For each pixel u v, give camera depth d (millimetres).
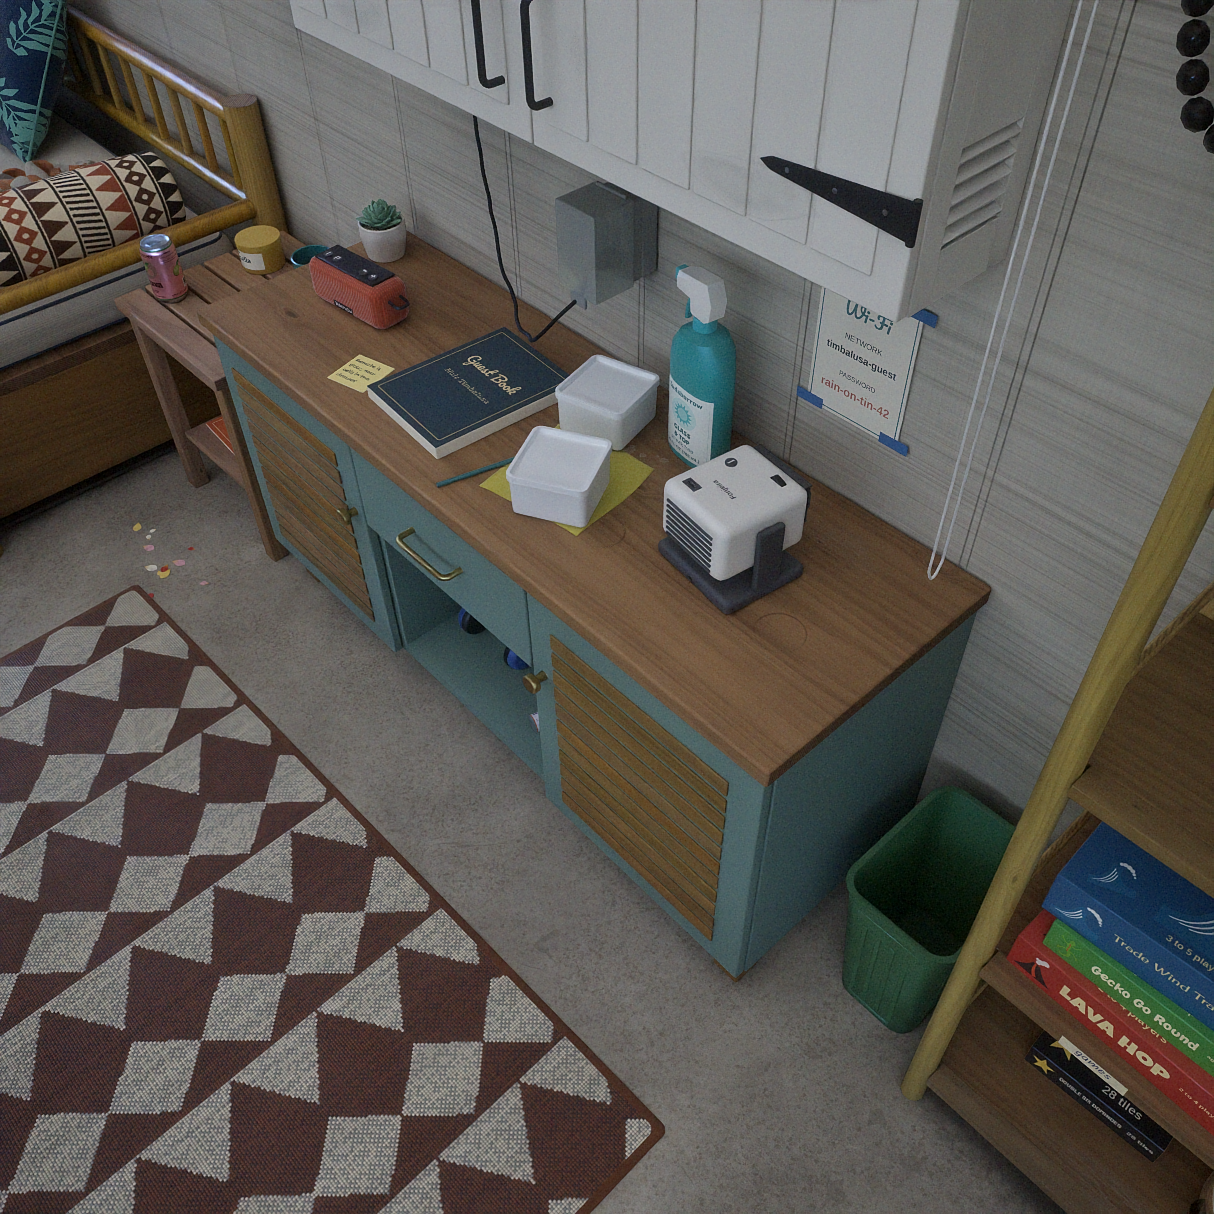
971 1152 1574
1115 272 1114
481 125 1787
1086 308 1157
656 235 1593
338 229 2348
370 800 1998
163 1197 1549
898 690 1438
